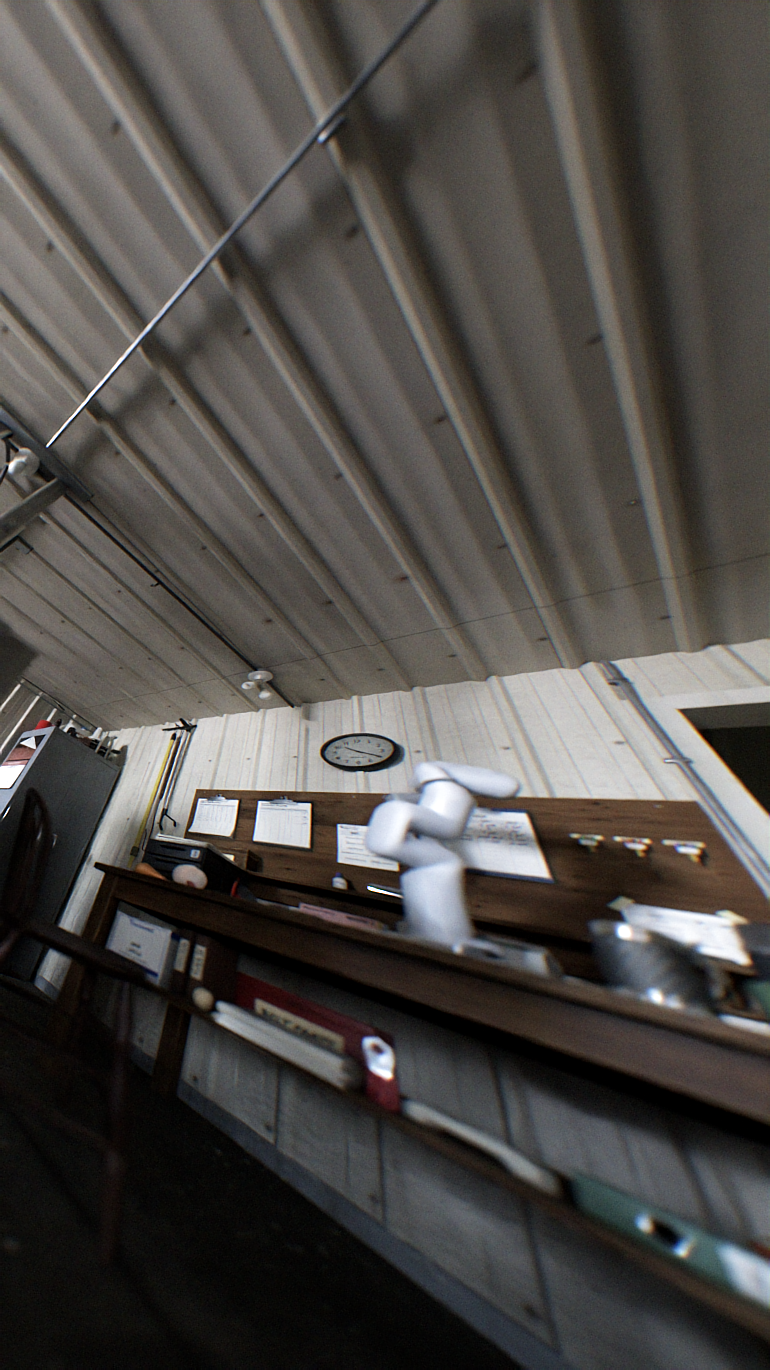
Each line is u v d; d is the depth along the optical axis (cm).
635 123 64.2
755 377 80.1
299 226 84.5
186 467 134.5
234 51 71.0
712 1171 69.5
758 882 87.1
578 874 104.4
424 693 175.2
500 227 76.2
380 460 113.7
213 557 160.3
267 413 113.9
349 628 165.5
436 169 73.5
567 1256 72.6
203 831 191.1
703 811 98.7
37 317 114.3
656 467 94.5
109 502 156.2
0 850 206.2
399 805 90.2
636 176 67.7
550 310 82.0
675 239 71.1
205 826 194.1
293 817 167.7
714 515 98.8
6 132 88.0
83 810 247.9
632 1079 76.3
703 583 110.9
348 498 124.8
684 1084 49.2
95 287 103.3
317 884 134.8
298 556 146.7
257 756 210.3
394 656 169.3
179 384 114.5
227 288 95.8
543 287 80.0
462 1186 84.2
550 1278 71.5
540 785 124.4
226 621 186.9
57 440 142.7
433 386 97.4
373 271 86.0
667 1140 74.5
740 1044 47.4
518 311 83.6
